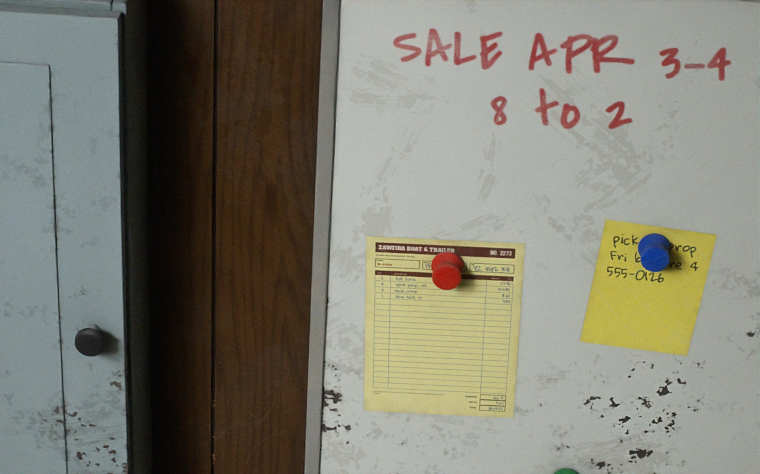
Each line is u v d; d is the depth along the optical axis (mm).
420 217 1684
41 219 1590
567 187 1659
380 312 1737
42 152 1557
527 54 1597
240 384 1802
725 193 1651
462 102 1624
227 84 1641
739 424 1776
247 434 1832
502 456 1813
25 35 1506
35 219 1591
